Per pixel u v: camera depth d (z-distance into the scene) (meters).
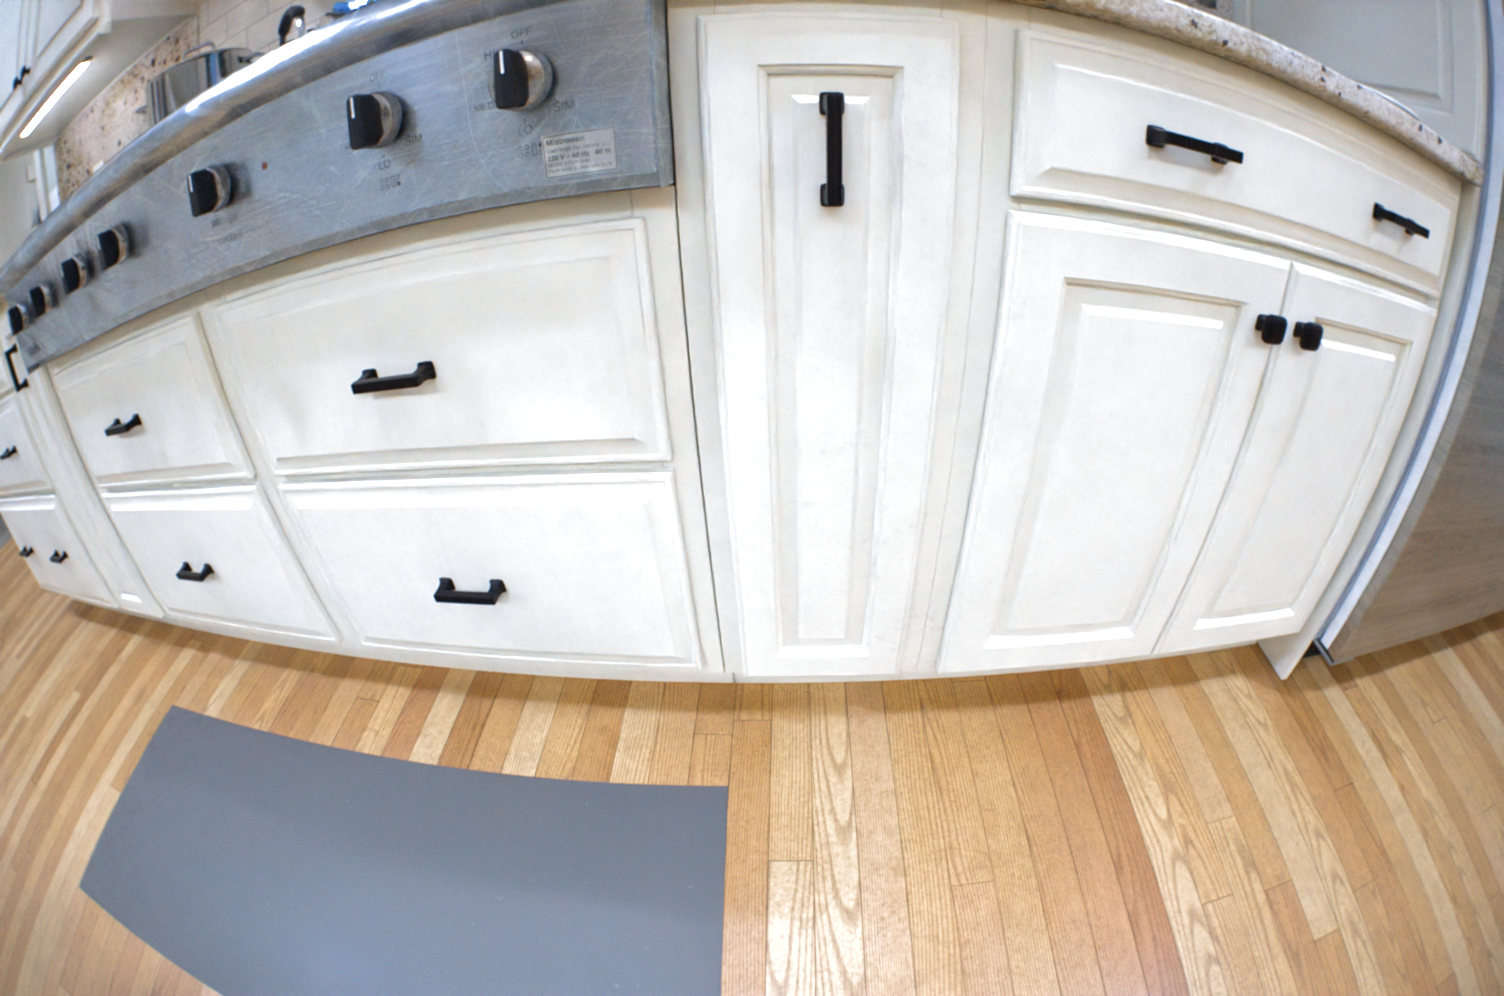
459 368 0.530
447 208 0.436
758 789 0.768
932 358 0.526
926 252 0.472
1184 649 0.759
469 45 0.333
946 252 0.474
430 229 0.470
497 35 0.331
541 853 0.664
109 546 0.692
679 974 0.543
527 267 0.478
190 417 0.547
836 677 0.916
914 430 0.568
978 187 0.456
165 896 0.450
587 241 0.473
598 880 0.639
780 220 0.469
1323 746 0.694
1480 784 0.500
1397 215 0.361
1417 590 0.624
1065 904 0.590
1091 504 0.615
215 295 0.480
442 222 0.467
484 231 0.476
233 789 0.652
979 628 0.720
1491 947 0.254
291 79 0.311
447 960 0.519
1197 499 0.608
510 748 0.810
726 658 0.783
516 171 0.396
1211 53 0.355
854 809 0.737
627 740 0.834
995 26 0.373
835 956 0.568
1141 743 0.776
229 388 0.550
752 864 0.674
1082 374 0.530
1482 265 0.363
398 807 0.693
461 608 0.715
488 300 0.493
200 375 0.520
